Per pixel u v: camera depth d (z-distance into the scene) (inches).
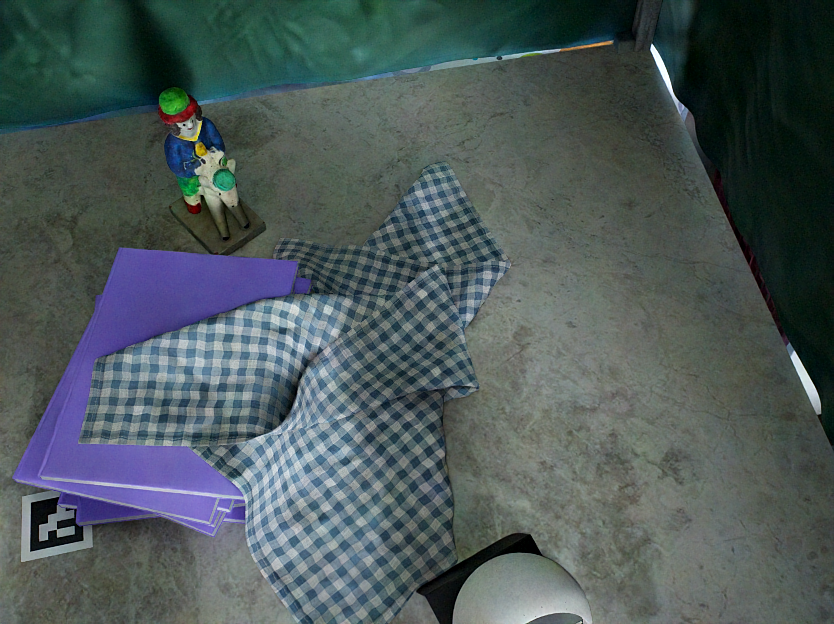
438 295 34.48
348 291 35.49
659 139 39.67
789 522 30.51
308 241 37.21
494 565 26.20
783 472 31.44
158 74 40.28
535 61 42.45
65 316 35.77
